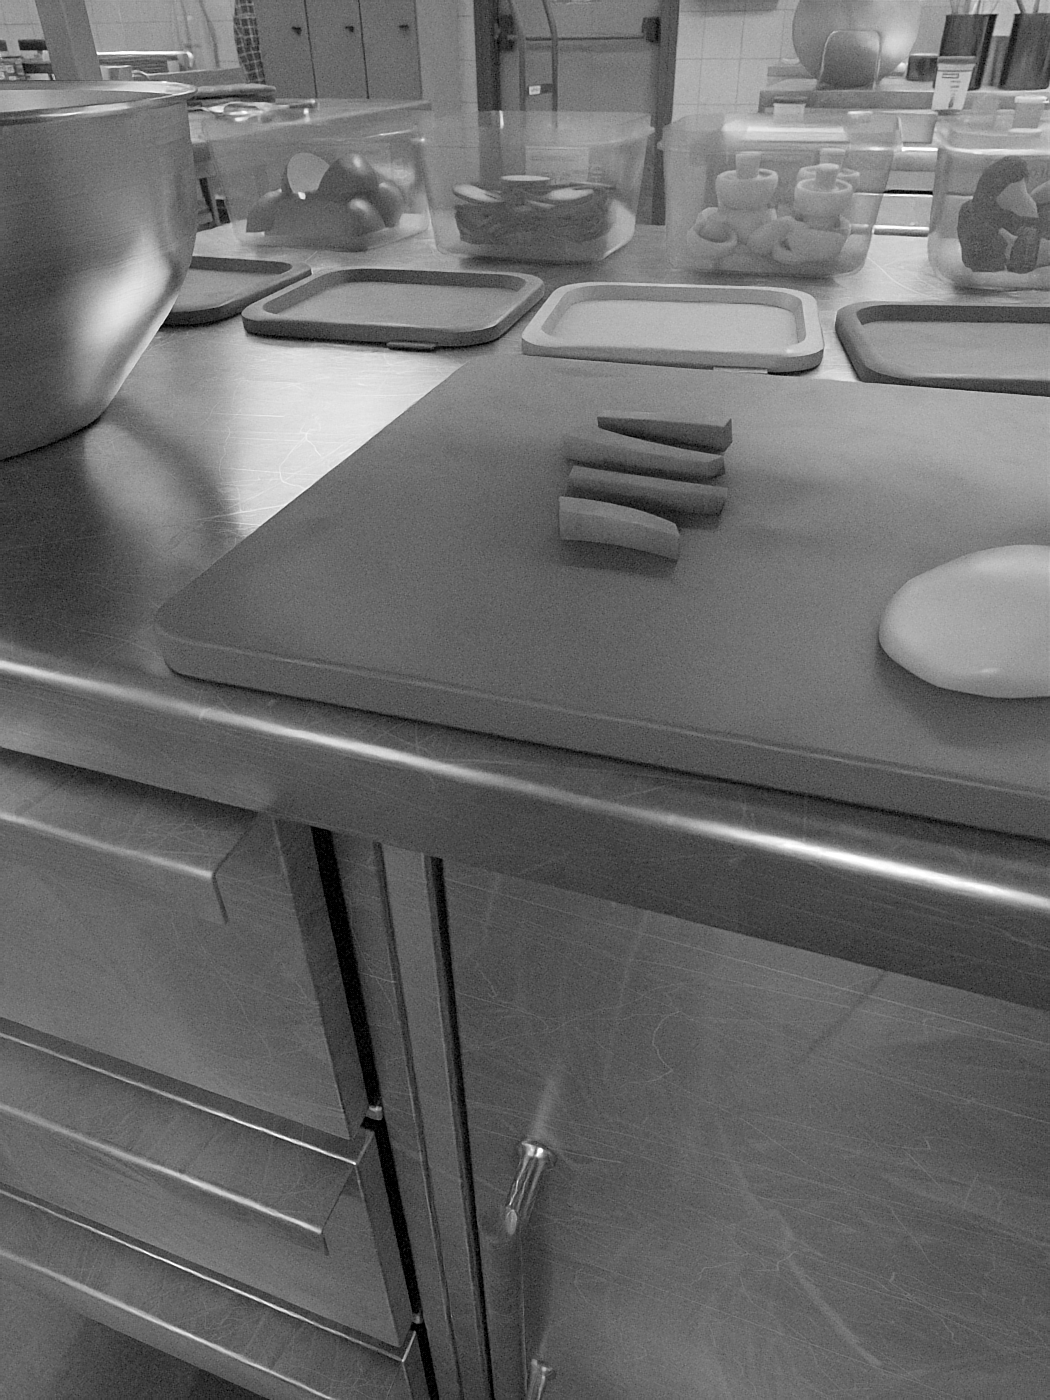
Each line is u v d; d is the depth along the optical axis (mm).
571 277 720
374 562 311
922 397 438
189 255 441
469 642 270
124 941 391
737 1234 406
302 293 663
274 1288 578
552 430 409
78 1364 913
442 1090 413
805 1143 352
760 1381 479
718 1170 383
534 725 251
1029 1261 347
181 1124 456
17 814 304
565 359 495
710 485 359
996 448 385
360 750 262
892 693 247
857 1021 305
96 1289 611
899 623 258
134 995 416
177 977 393
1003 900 216
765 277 710
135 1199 572
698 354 520
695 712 241
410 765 258
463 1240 494
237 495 394
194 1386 897
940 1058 302
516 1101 405
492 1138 430
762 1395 488
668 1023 339
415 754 258
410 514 341
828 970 297
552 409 431
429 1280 541
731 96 4903
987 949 226
